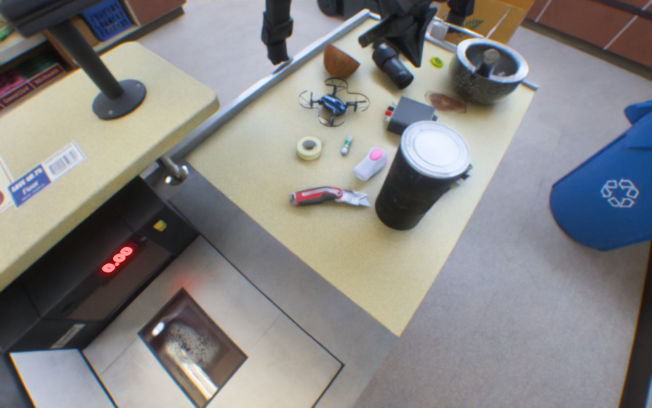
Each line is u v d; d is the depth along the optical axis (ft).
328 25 7.835
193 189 1.841
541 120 5.903
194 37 7.722
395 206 1.455
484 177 1.852
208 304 1.479
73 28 0.931
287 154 1.967
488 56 1.699
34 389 1.255
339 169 1.897
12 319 1.031
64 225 0.977
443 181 1.128
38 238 0.922
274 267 1.579
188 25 8.090
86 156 1.103
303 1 8.629
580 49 7.277
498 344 3.749
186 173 1.889
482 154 1.949
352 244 1.638
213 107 1.274
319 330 1.411
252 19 8.116
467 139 2.019
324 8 7.909
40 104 1.285
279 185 1.843
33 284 1.105
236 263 1.592
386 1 1.084
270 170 1.903
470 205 1.748
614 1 6.031
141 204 1.298
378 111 2.164
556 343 3.713
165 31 7.976
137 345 1.370
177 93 1.278
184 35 7.804
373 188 1.821
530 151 5.463
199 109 1.220
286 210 1.753
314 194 1.726
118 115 1.196
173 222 1.423
